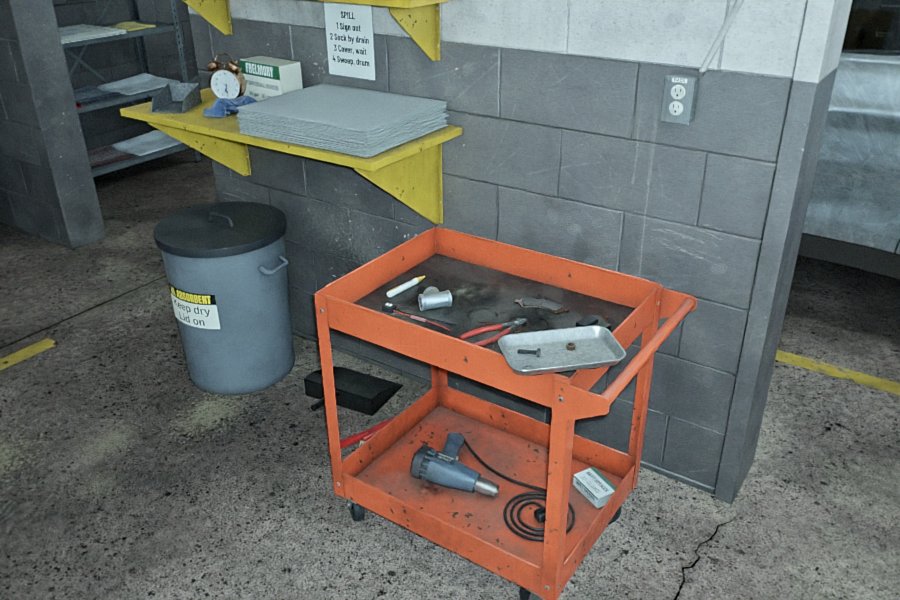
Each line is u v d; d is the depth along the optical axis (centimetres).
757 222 192.6
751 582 202.4
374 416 267.7
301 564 208.8
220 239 257.4
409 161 228.2
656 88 193.8
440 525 194.0
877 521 221.6
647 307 183.9
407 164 227.8
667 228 206.7
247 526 221.5
